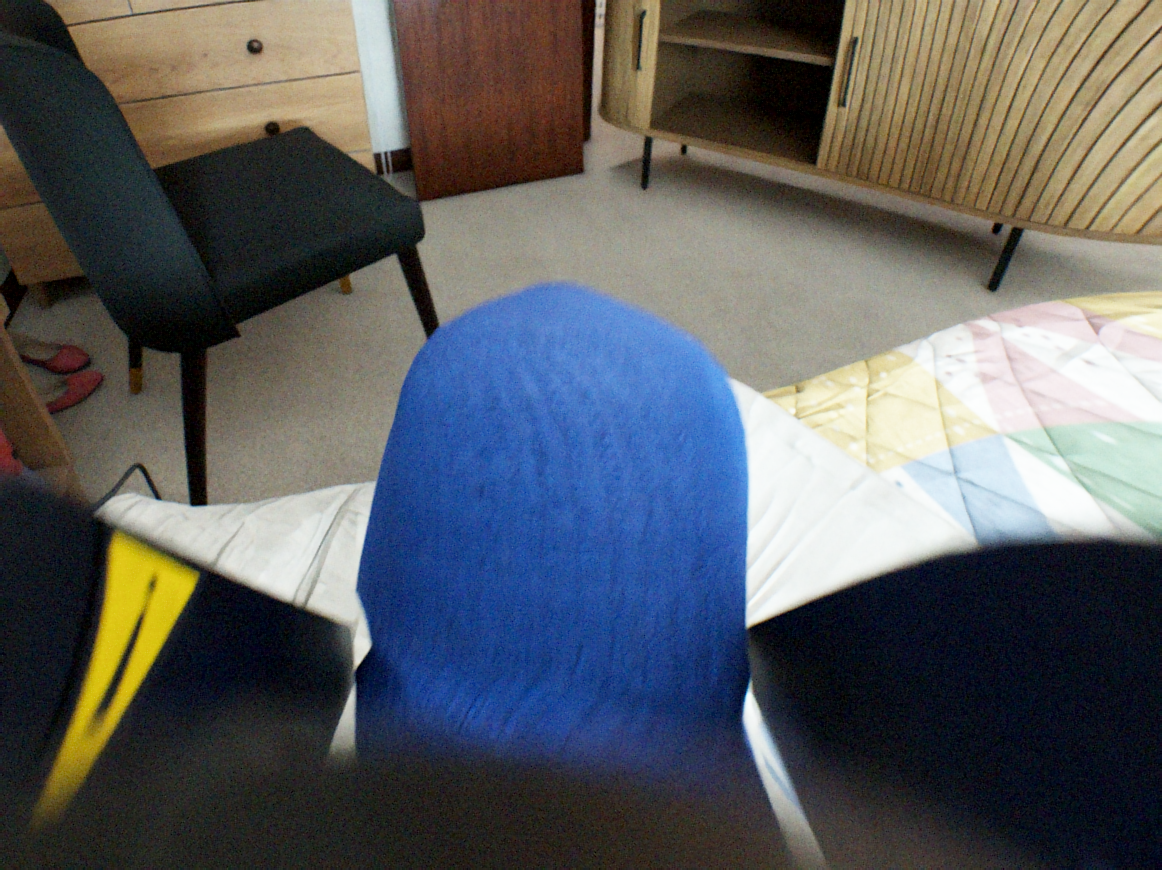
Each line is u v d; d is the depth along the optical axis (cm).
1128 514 37.2
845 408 42.8
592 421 8.3
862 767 6.8
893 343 129.8
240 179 106.5
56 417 123.8
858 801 7.1
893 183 145.7
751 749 8.7
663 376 9.0
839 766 7.3
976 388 43.2
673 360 9.6
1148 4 110.4
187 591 5.8
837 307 142.2
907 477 37.8
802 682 7.7
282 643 7.7
